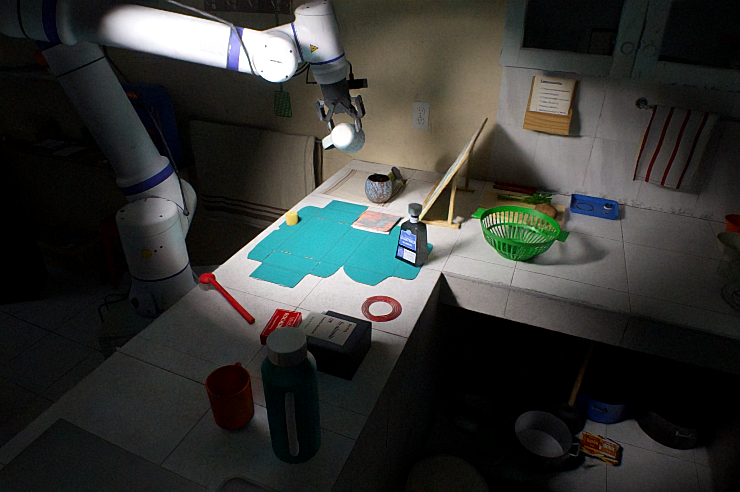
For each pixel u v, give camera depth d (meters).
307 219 1.646
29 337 2.431
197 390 0.988
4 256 2.524
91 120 1.211
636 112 1.646
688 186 1.626
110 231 2.604
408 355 1.195
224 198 2.429
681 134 1.553
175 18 1.032
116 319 1.290
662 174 1.630
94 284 2.850
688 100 1.567
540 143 1.822
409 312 1.226
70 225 3.179
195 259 2.897
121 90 1.239
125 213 1.215
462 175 2.004
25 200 3.315
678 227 1.656
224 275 1.352
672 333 1.209
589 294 1.304
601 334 1.288
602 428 1.900
